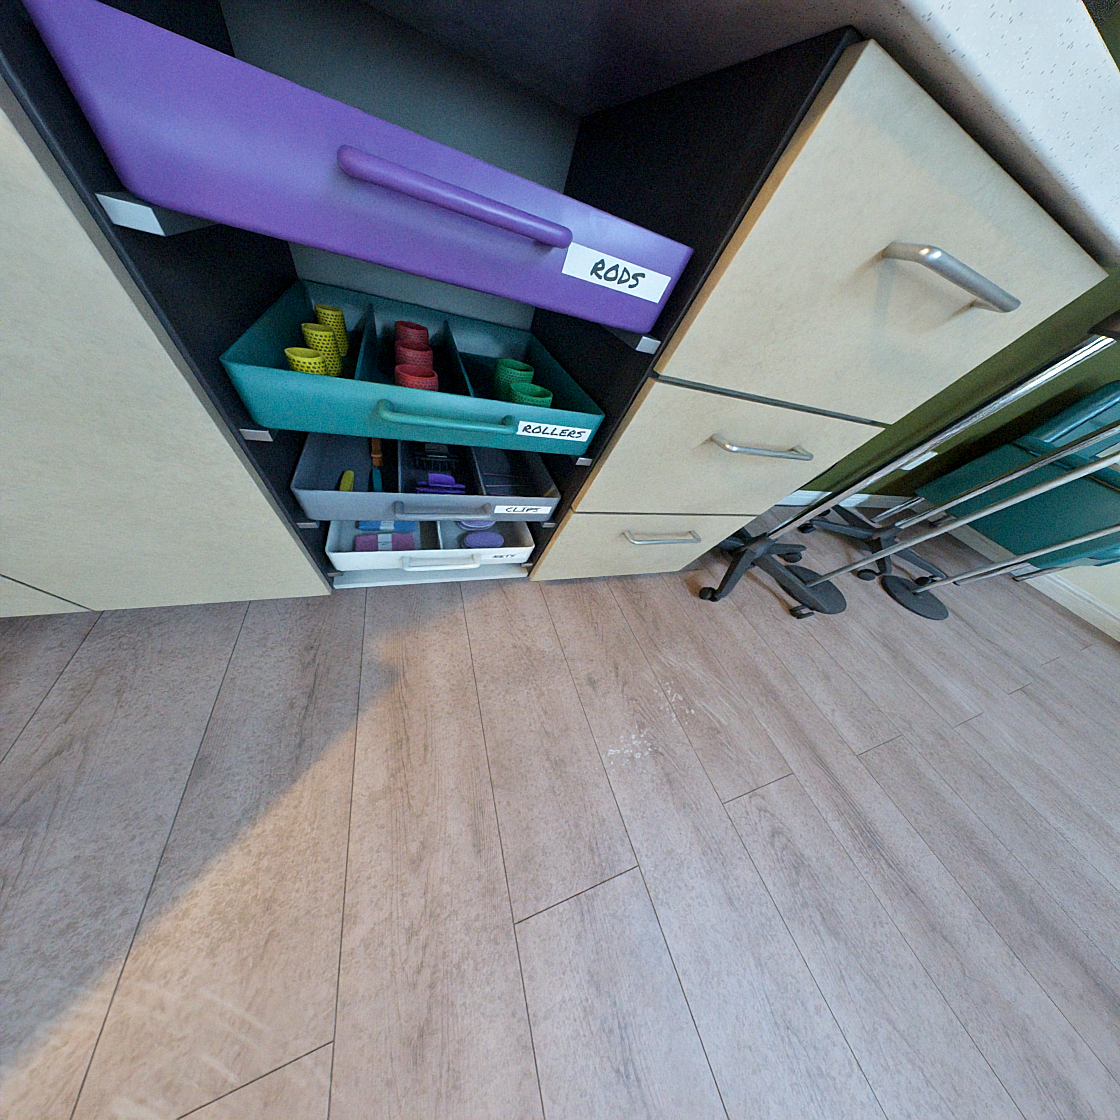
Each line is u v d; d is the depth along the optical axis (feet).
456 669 2.088
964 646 3.713
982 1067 1.441
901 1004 1.517
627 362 1.177
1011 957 1.752
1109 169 0.753
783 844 1.857
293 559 1.531
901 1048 1.420
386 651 2.057
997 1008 1.592
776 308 0.928
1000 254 0.924
